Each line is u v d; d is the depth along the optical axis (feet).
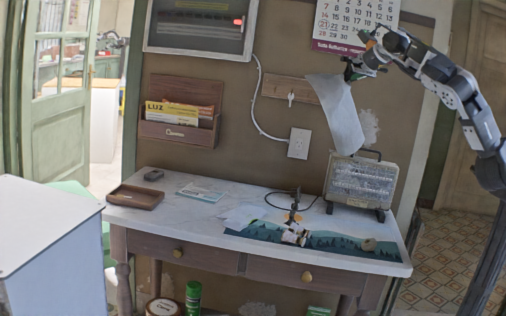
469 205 12.693
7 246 2.551
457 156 12.280
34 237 2.756
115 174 12.082
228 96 4.972
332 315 5.701
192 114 4.857
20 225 2.876
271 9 4.563
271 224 4.170
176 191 4.681
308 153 5.031
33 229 2.863
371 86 4.654
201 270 5.800
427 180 12.364
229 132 5.110
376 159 4.912
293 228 3.956
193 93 5.002
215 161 5.255
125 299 4.395
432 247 9.903
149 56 4.966
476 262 9.231
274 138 5.017
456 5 10.513
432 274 8.542
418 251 9.619
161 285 6.013
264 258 3.899
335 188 4.614
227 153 5.197
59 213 3.200
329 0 4.384
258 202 4.689
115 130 13.816
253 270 3.960
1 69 6.616
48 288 2.838
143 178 4.929
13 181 3.651
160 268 5.518
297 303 5.723
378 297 3.837
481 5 10.474
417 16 4.279
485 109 2.519
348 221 4.469
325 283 3.883
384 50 2.981
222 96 4.984
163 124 4.961
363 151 4.909
